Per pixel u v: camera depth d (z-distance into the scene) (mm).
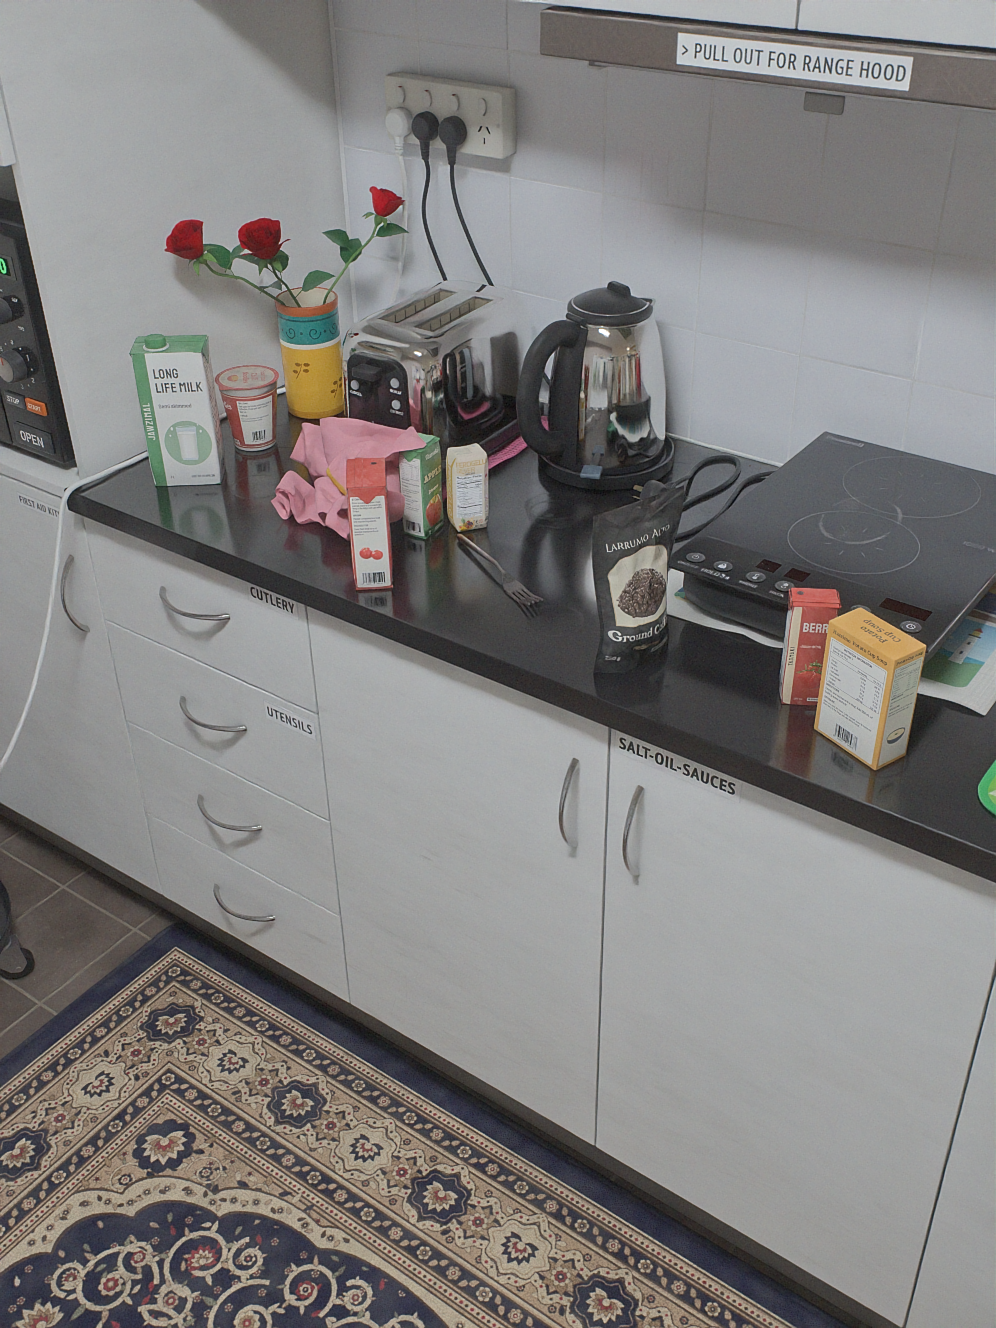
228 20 1806
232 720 1888
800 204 1668
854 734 1322
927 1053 1409
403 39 1892
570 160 1826
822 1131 1564
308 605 1633
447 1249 1887
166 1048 2180
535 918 1694
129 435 1890
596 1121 1833
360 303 2168
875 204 1615
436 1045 1976
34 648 2122
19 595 2071
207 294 1925
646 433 1783
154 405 1763
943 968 1343
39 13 1586
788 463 1705
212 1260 1881
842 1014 1455
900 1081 1452
